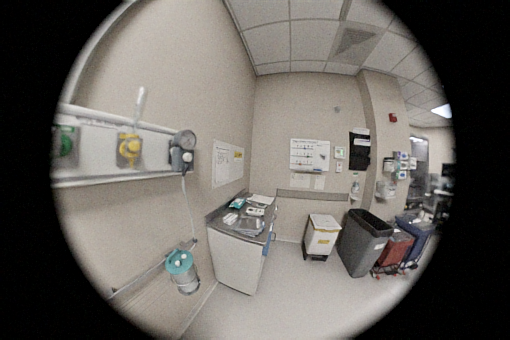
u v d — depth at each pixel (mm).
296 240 1274
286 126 1360
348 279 459
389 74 543
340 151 1087
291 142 1325
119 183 172
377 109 733
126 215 177
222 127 761
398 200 596
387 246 378
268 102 1441
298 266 820
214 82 581
